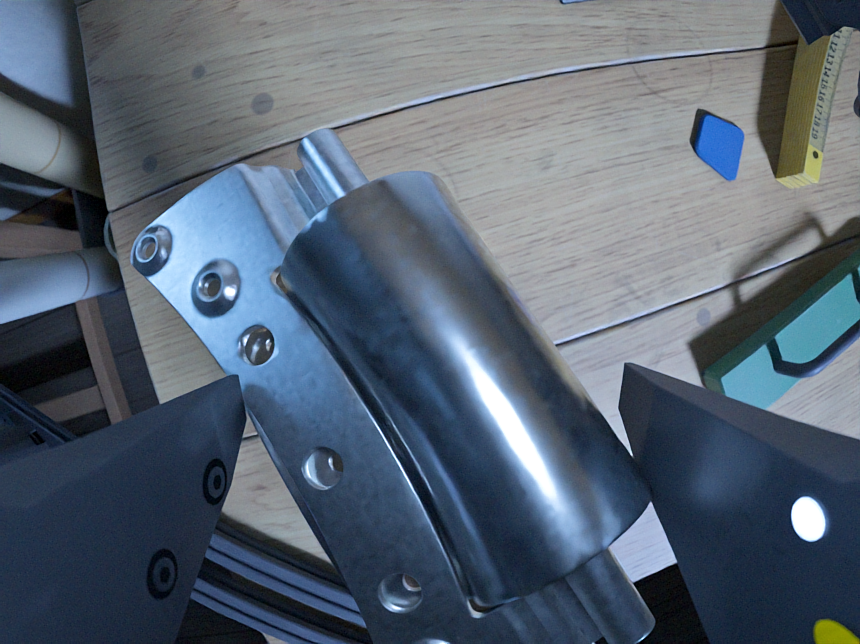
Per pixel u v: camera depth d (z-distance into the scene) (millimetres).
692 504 71
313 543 309
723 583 61
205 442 81
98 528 53
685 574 71
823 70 274
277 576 292
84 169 628
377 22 290
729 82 304
